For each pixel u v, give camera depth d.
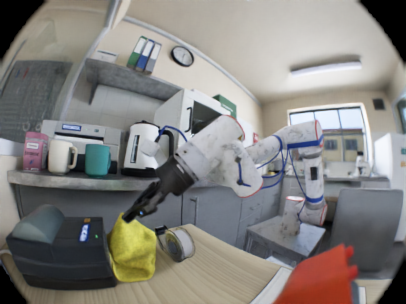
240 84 1.879
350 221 0.272
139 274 0.163
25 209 0.105
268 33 0.821
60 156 0.205
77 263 0.085
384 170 0.515
